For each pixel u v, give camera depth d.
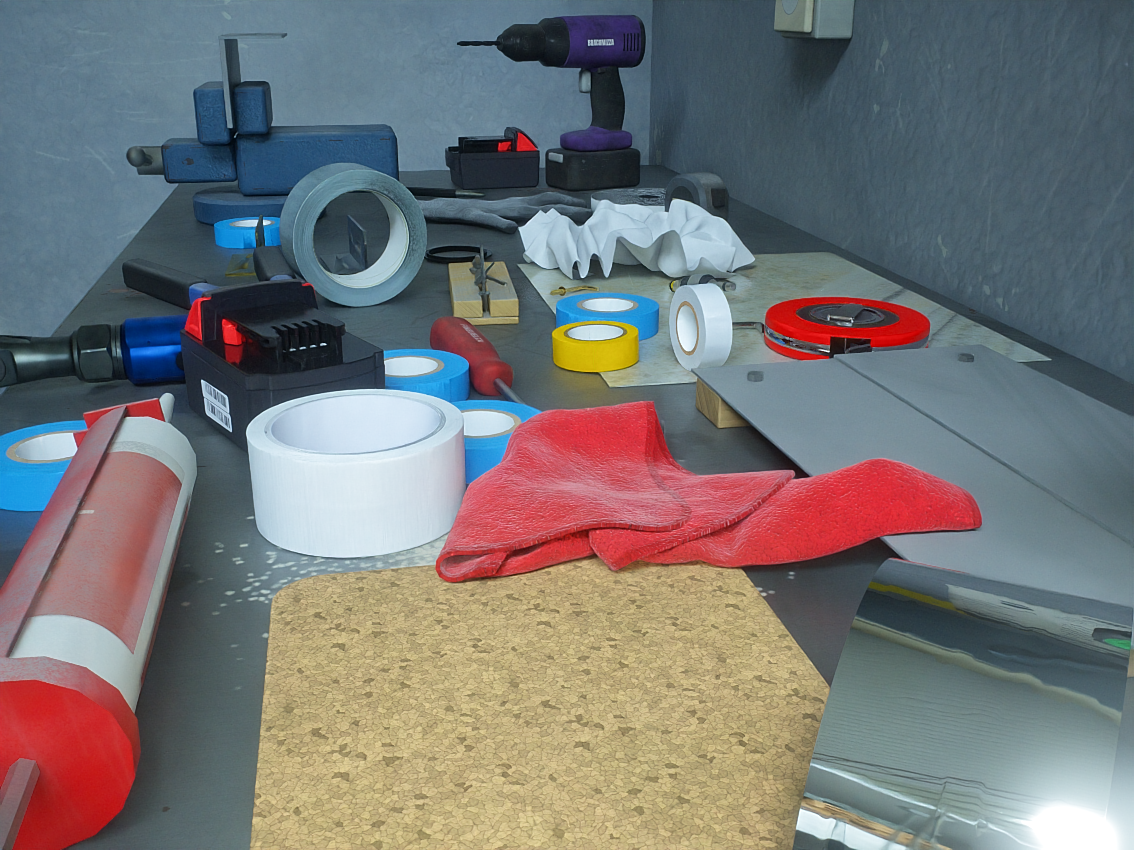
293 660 0.411
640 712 0.381
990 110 0.887
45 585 0.358
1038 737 0.204
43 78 1.646
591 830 0.326
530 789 0.343
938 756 0.207
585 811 0.334
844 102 1.140
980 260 0.916
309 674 0.402
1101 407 0.615
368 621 0.437
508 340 0.825
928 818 0.204
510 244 1.164
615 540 0.468
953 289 0.960
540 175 1.651
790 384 0.659
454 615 0.442
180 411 0.678
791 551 0.473
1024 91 0.842
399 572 0.476
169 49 1.667
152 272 0.937
